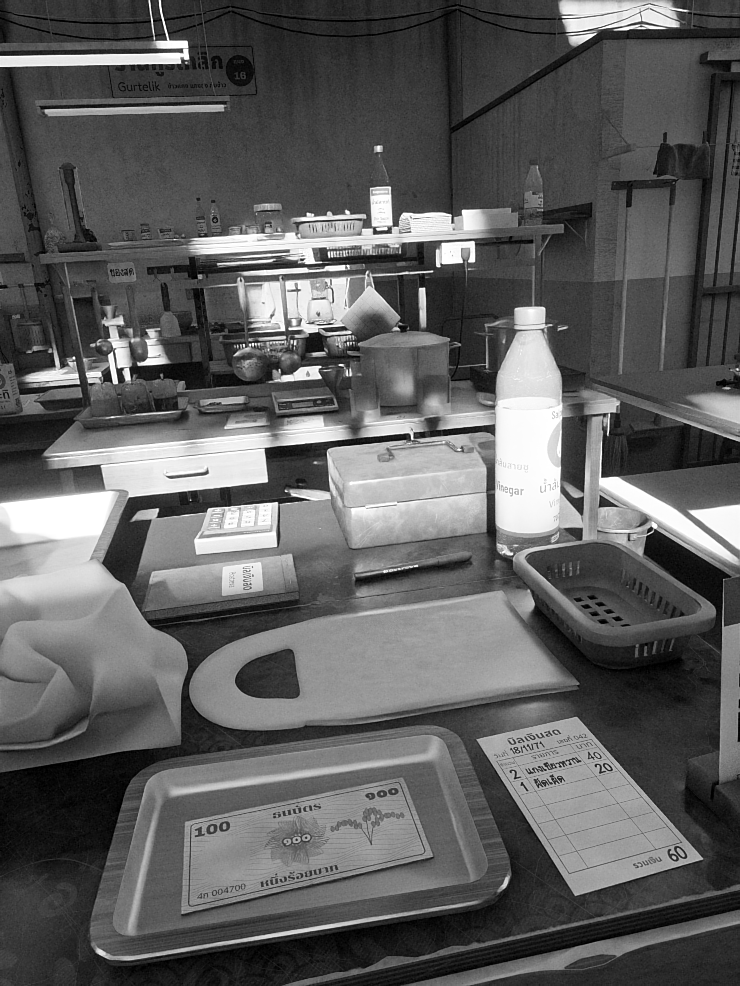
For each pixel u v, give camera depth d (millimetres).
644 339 3819
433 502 894
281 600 770
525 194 2562
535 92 4085
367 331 2663
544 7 5596
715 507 2882
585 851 428
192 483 2141
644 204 3594
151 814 470
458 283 5901
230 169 5541
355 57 5462
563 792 476
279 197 5666
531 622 697
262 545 913
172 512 2650
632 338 3804
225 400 2587
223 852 439
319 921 372
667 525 2749
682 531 2665
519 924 386
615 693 579
